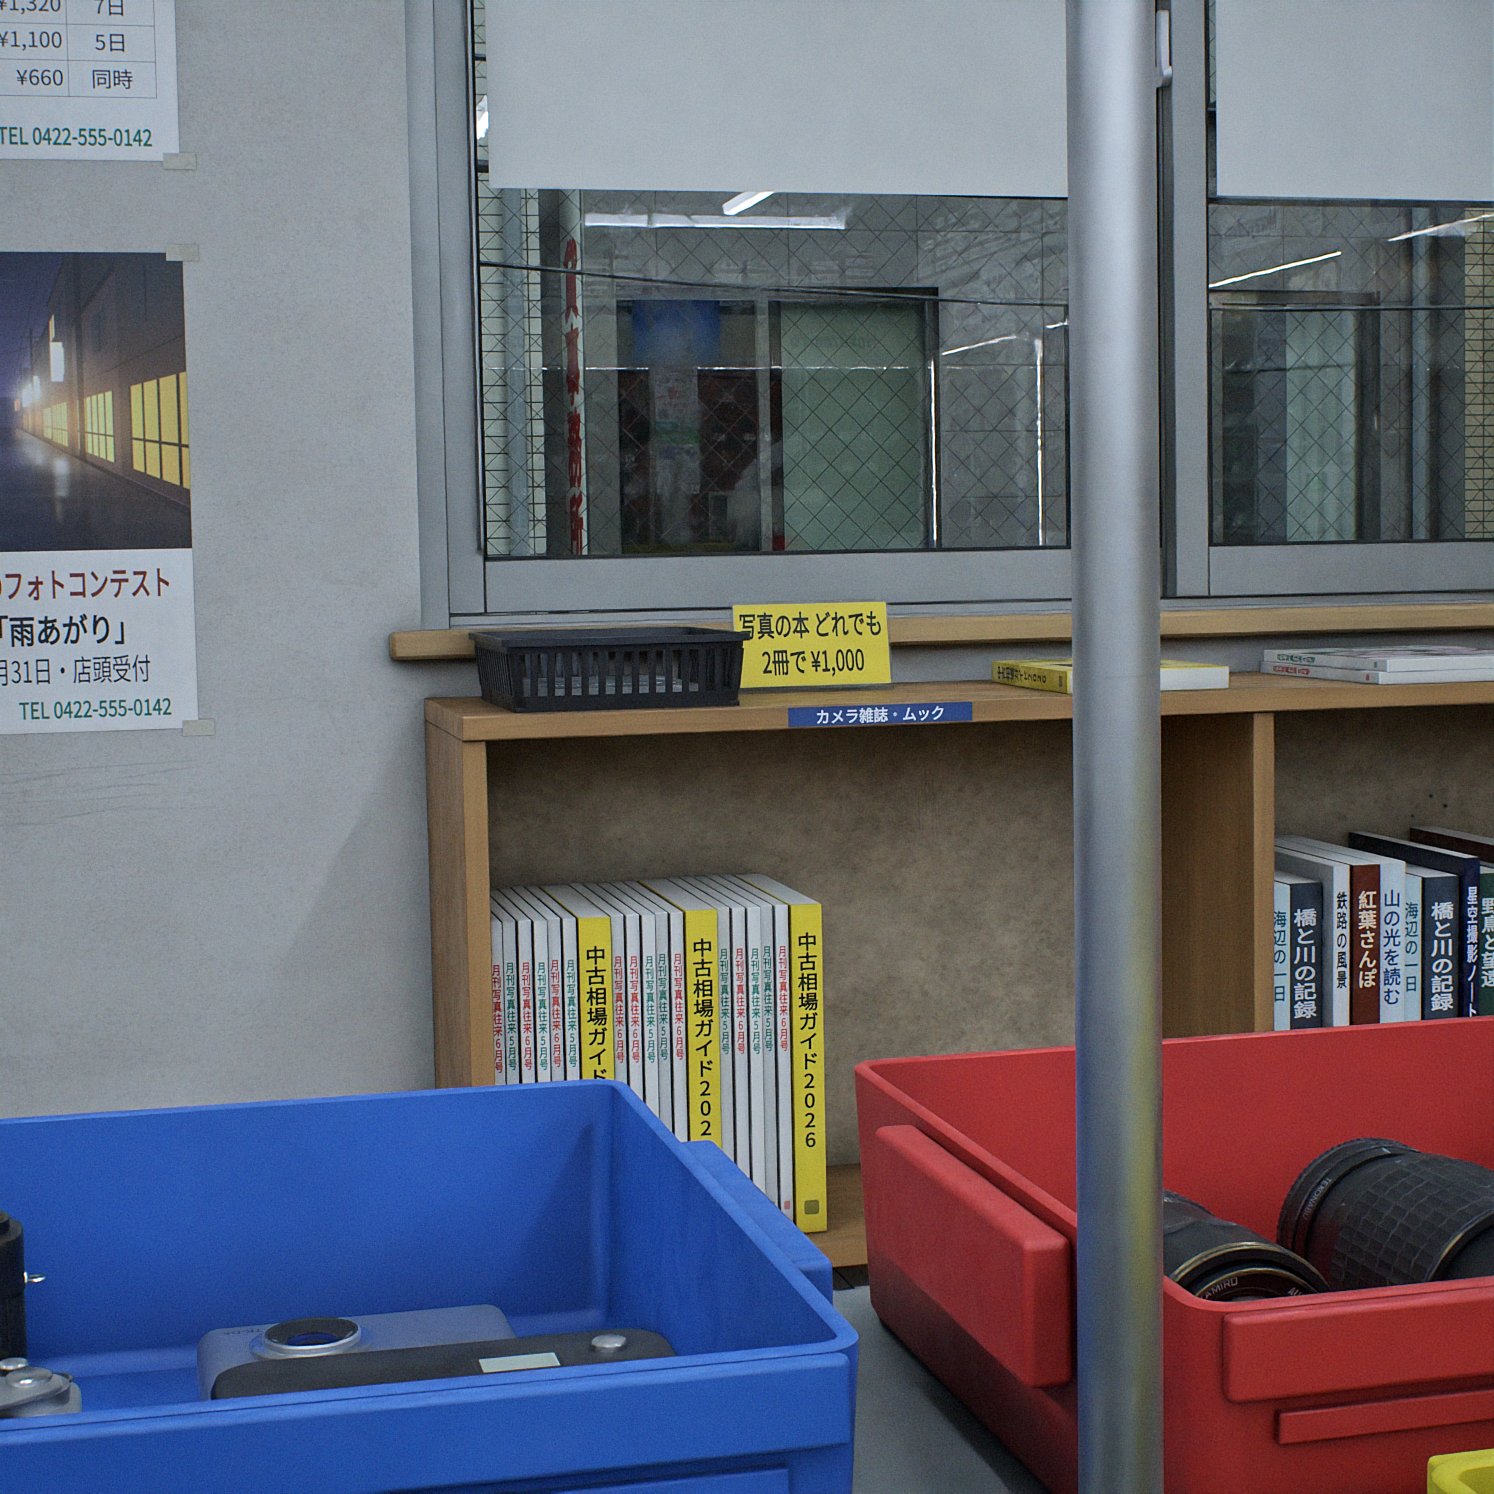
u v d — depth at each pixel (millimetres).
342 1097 825
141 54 2152
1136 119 493
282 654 2217
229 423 2192
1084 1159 513
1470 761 2492
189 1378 797
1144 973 506
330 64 2191
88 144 2146
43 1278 724
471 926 1998
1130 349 495
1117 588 499
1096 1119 509
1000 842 2379
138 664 2188
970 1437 748
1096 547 500
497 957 2045
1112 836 503
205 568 2196
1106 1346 512
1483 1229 712
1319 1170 801
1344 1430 587
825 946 2345
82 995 2197
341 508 2220
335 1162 824
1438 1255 711
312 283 2201
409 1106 829
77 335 2156
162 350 2173
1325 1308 582
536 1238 840
